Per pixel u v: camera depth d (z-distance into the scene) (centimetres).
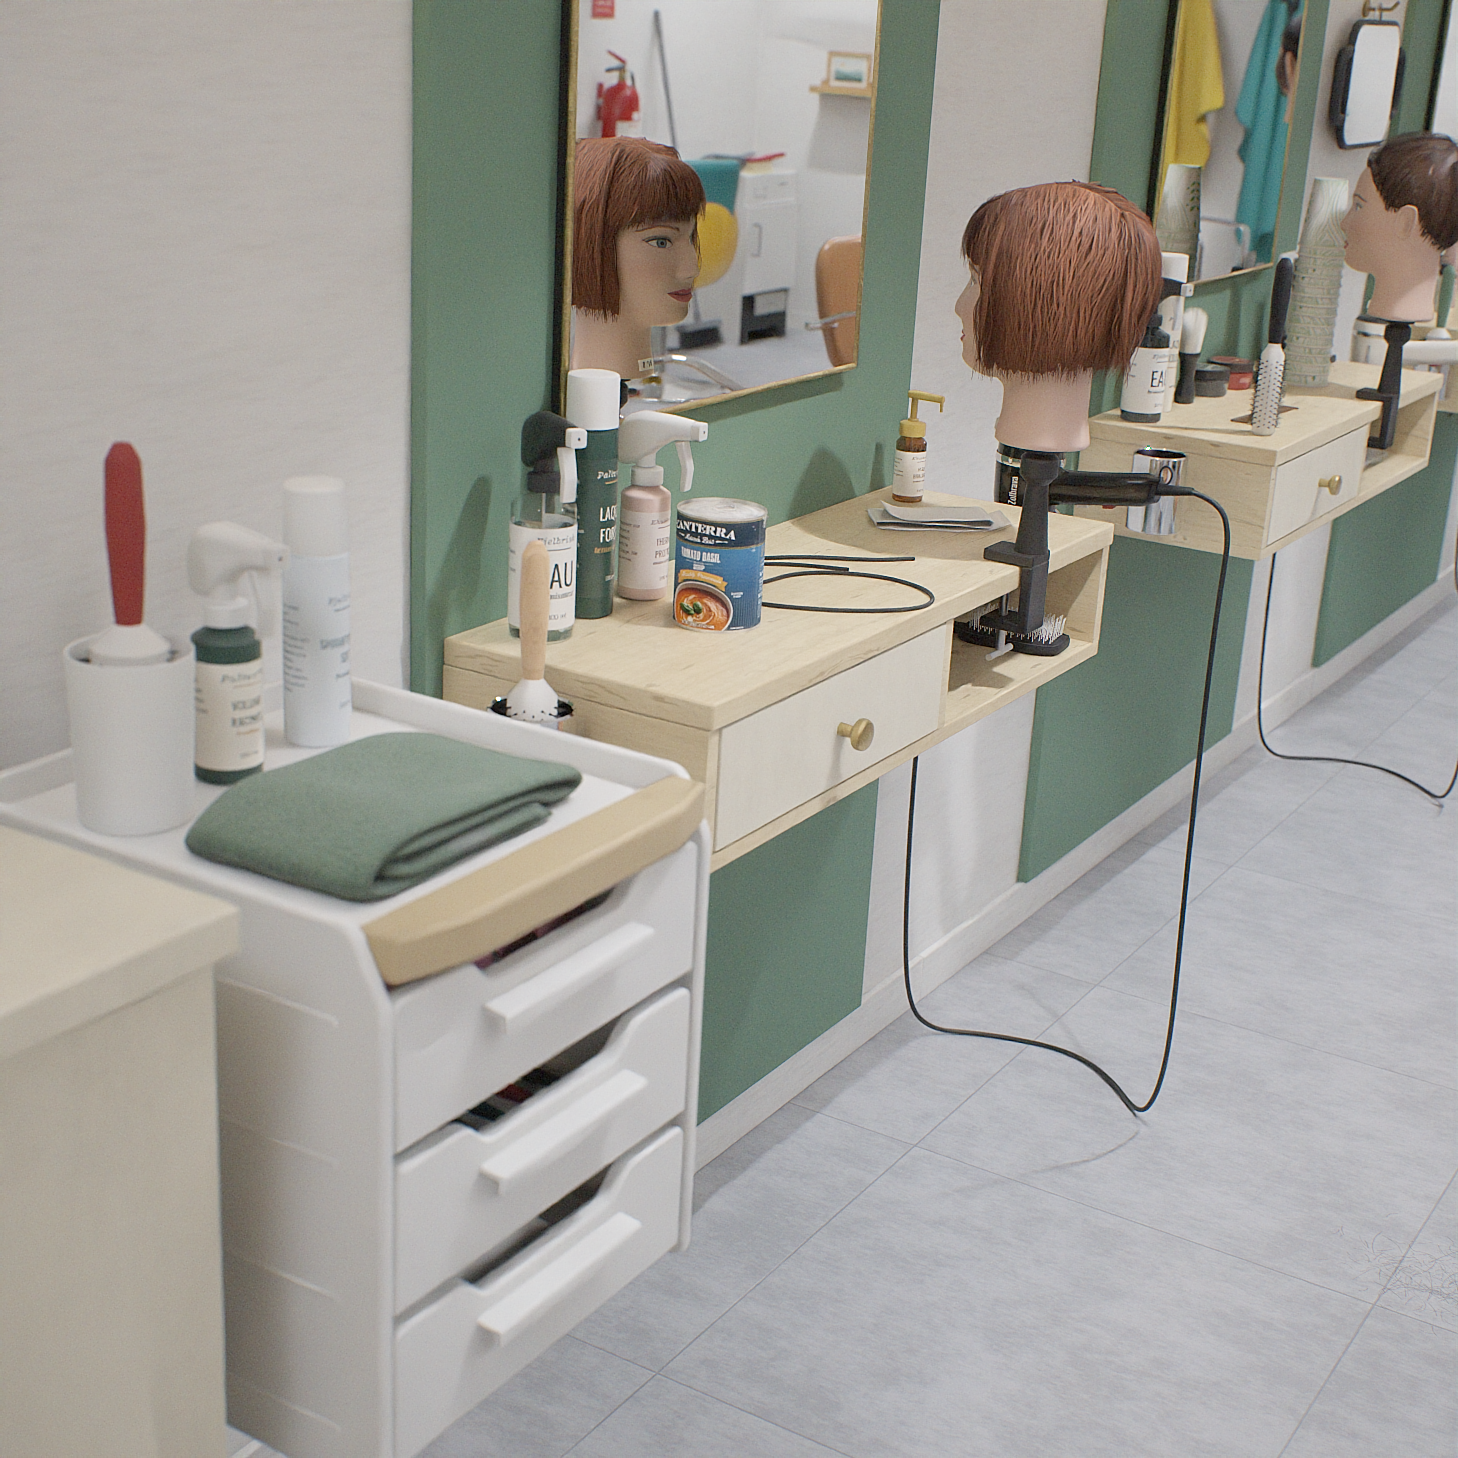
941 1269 255.4
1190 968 338.4
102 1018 119.0
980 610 263.9
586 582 210.3
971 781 324.0
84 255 160.1
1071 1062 306.6
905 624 218.2
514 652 200.3
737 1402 229.6
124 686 143.2
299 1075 135.7
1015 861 346.3
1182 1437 227.9
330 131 179.2
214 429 175.3
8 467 158.4
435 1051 136.3
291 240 178.1
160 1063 123.7
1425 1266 261.4
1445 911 365.2
